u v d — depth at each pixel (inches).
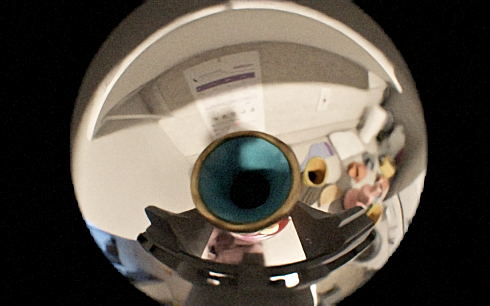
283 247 9.61
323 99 13.52
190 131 14.69
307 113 15.89
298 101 13.90
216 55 7.85
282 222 3.93
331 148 18.58
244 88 11.21
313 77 10.86
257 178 8.25
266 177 4.02
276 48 7.93
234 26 2.14
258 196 9.27
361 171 11.52
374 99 13.09
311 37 3.20
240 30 2.79
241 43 7.14
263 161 3.60
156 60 2.38
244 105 12.97
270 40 6.47
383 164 9.83
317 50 7.56
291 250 9.00
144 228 4.70
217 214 2.04
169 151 13.84
